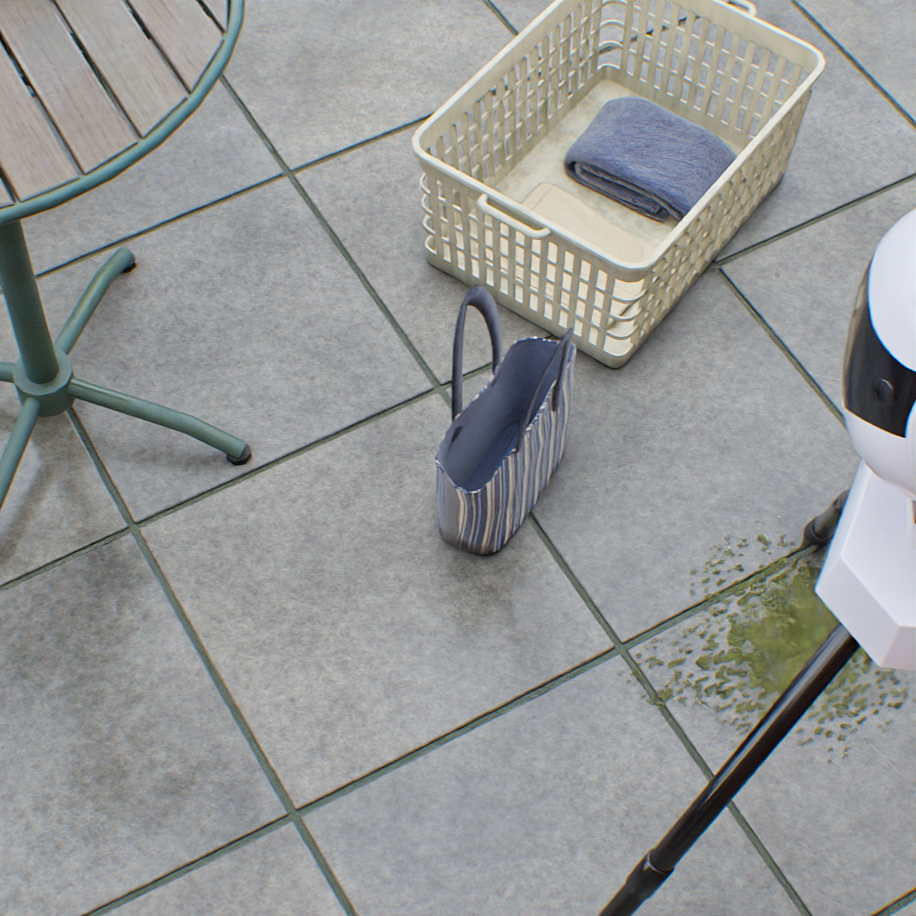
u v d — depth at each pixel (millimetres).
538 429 2150
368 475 2309
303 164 2613
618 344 2431
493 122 2472
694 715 2129
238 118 2663
